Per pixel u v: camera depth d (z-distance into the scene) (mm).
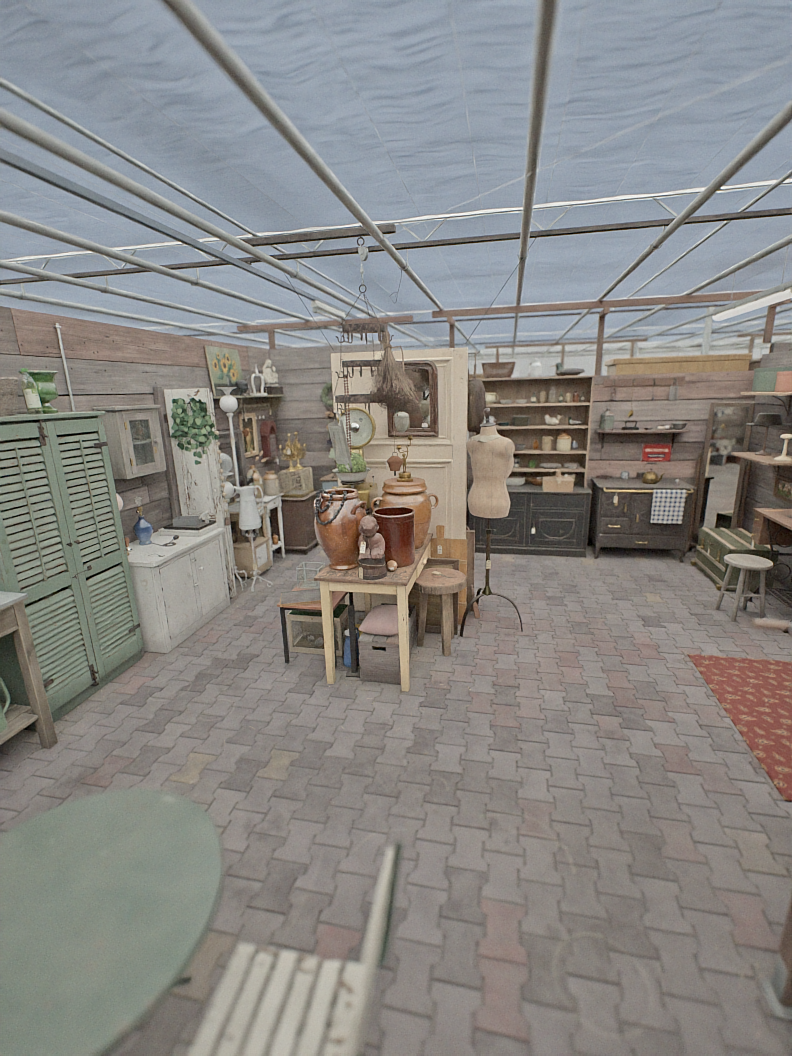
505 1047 1418
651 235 3872
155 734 2777
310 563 5501
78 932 1059
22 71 1736
